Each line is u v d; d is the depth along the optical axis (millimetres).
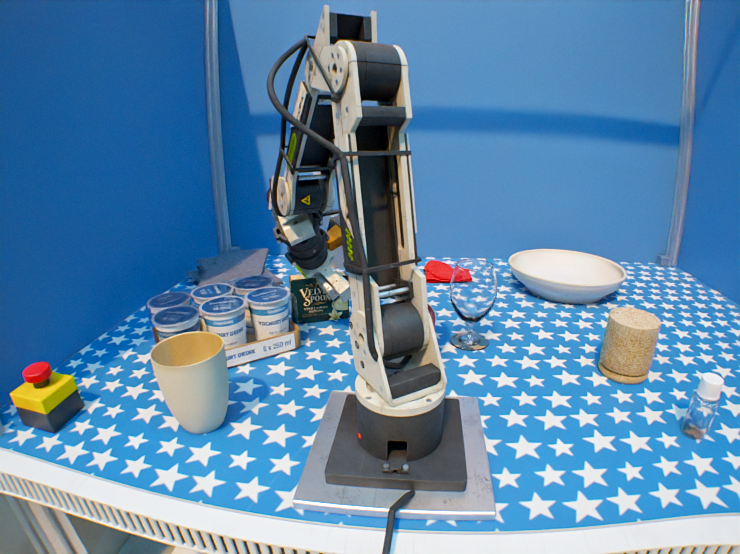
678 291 904
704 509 323
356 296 418
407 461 404
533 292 914
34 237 556
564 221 1130
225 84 1111
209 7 1019
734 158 804
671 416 471
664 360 608
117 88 726
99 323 723
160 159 911
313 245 653
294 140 498
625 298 875
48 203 582
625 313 578
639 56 953
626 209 1095
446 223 1172
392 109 371
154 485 390
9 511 722
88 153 670
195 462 431
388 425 391
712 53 837
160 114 891
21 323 530
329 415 504
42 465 394
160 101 884
